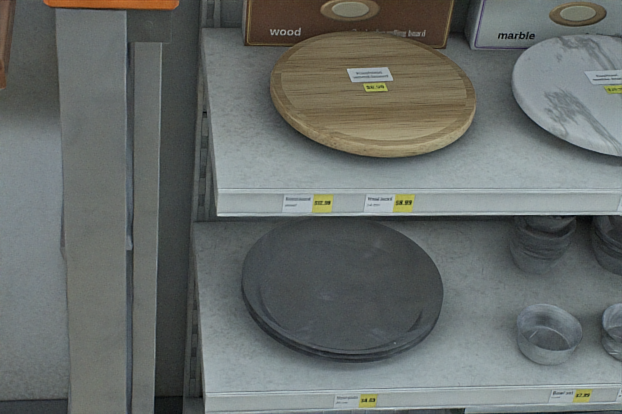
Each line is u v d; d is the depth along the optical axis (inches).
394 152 53.97
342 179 54.00
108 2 42.26
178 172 69.74
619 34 63.53
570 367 64.25
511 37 62.88
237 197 53.03
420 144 54.15
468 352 64.42
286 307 64.67
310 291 65.76
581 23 62.82
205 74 59.69
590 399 64.05
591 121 56.57
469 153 56.29
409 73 58.32
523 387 62.92
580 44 61.67
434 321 64.21
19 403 79.83
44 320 75.76
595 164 56.49
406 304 65.65
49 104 65.94
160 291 75.31
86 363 53.31
